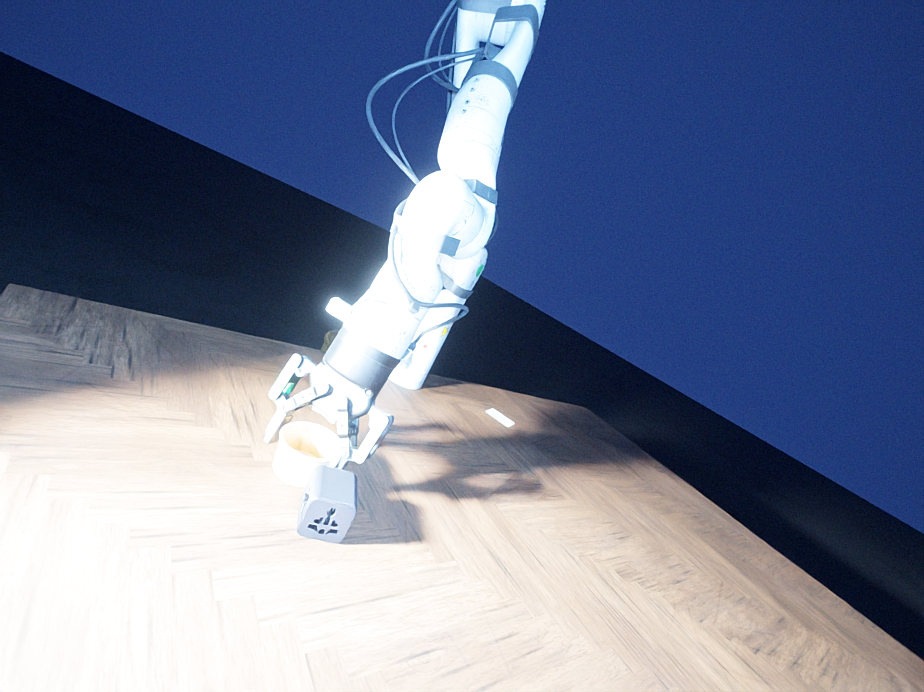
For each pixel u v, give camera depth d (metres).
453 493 0.605
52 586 0.279
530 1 0.500
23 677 0.235
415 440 0.697
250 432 0.518
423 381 0.917
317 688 0.297
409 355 0.581
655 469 1.206
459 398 0.982
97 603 0.282
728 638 0.596
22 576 0.277
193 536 0.358
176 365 0.574
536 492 0.729
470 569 0.479
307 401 0.472
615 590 0.574
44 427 0.388
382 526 0.476
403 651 0.352
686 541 0.839
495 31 0.538
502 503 0.643
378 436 0.457
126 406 0.460
